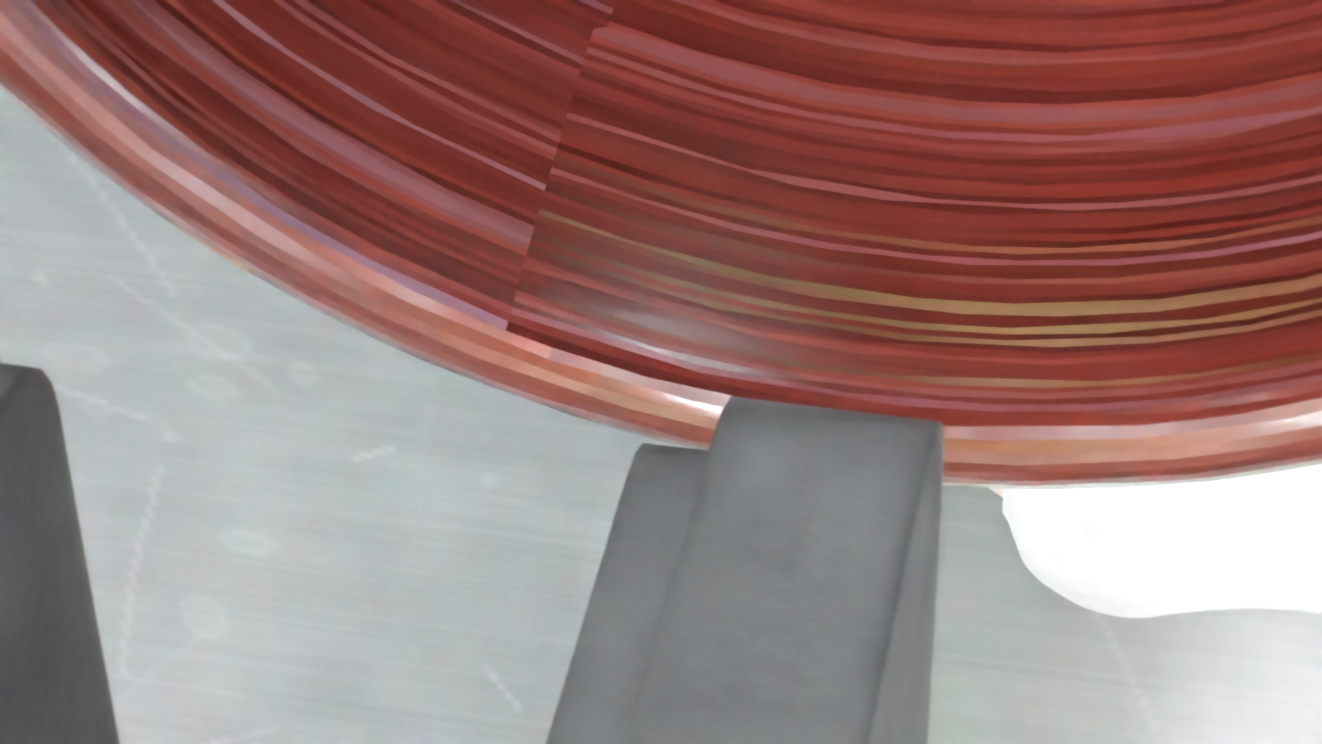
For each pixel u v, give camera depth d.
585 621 0.076
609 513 0.335
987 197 0.204
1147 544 0.305
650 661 0.073
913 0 0.213
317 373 0.327
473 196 0.198
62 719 0.089
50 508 0.087
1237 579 0.309
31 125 0.308
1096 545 0.307
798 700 0.072
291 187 0.190
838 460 0.078
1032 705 0.346
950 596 0.335
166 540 0.352
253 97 0.192
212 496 0.345
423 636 0.356
